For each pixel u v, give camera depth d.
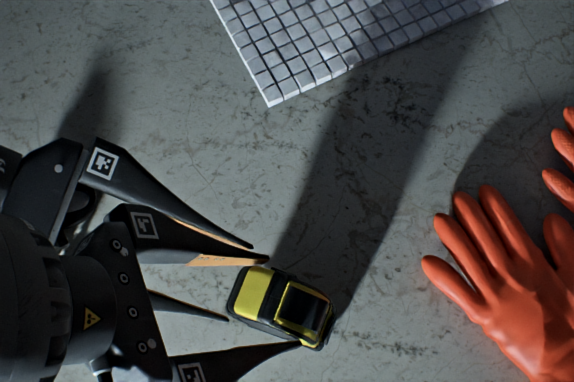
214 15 0.667
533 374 0.515
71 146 0.450
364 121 0.621
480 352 0.546
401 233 0.584
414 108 0.623
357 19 0.651
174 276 0.579
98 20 0.672
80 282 0.334
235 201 0.600
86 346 0.334
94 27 0.669
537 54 0.639
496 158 0.604
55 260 0.309
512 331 0.522
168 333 0.562
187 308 0.488
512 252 0.552
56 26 0.672
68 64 0.656
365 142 0.614
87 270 0.344
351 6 0.653
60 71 0.653
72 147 0.451
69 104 0.640
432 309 0.560
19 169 0.434
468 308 0.538
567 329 0.516
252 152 0.615
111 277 0.370
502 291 0.533
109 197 0.606
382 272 0.573
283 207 0.596
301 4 0.656
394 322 0.558
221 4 0.659
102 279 0.347
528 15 0.655
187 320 0.566
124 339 0.353
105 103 0.638
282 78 0.628
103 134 0.627
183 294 0.573
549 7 0.657
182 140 0.622
